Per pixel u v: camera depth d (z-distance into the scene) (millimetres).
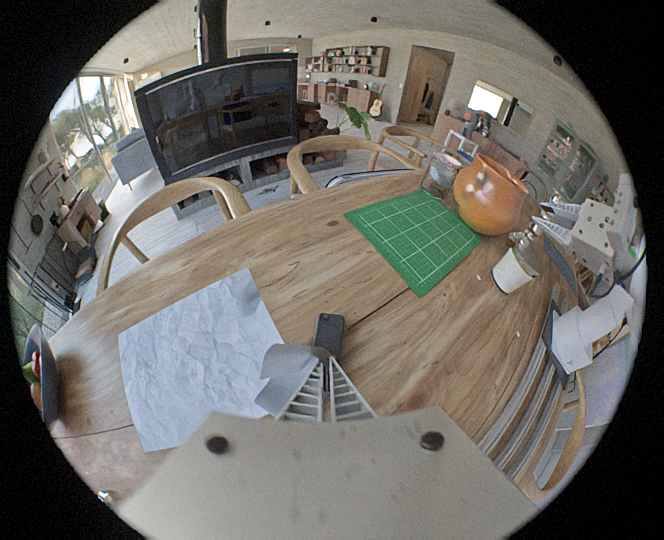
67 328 156
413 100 3839
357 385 214
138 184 1927
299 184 553
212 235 332
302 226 356
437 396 204
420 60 2638
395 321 265
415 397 205
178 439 141
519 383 195
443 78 3774
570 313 185
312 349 155
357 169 2041
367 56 2898
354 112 1621
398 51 2304
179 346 215
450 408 192
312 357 139
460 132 1969
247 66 754
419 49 2642
